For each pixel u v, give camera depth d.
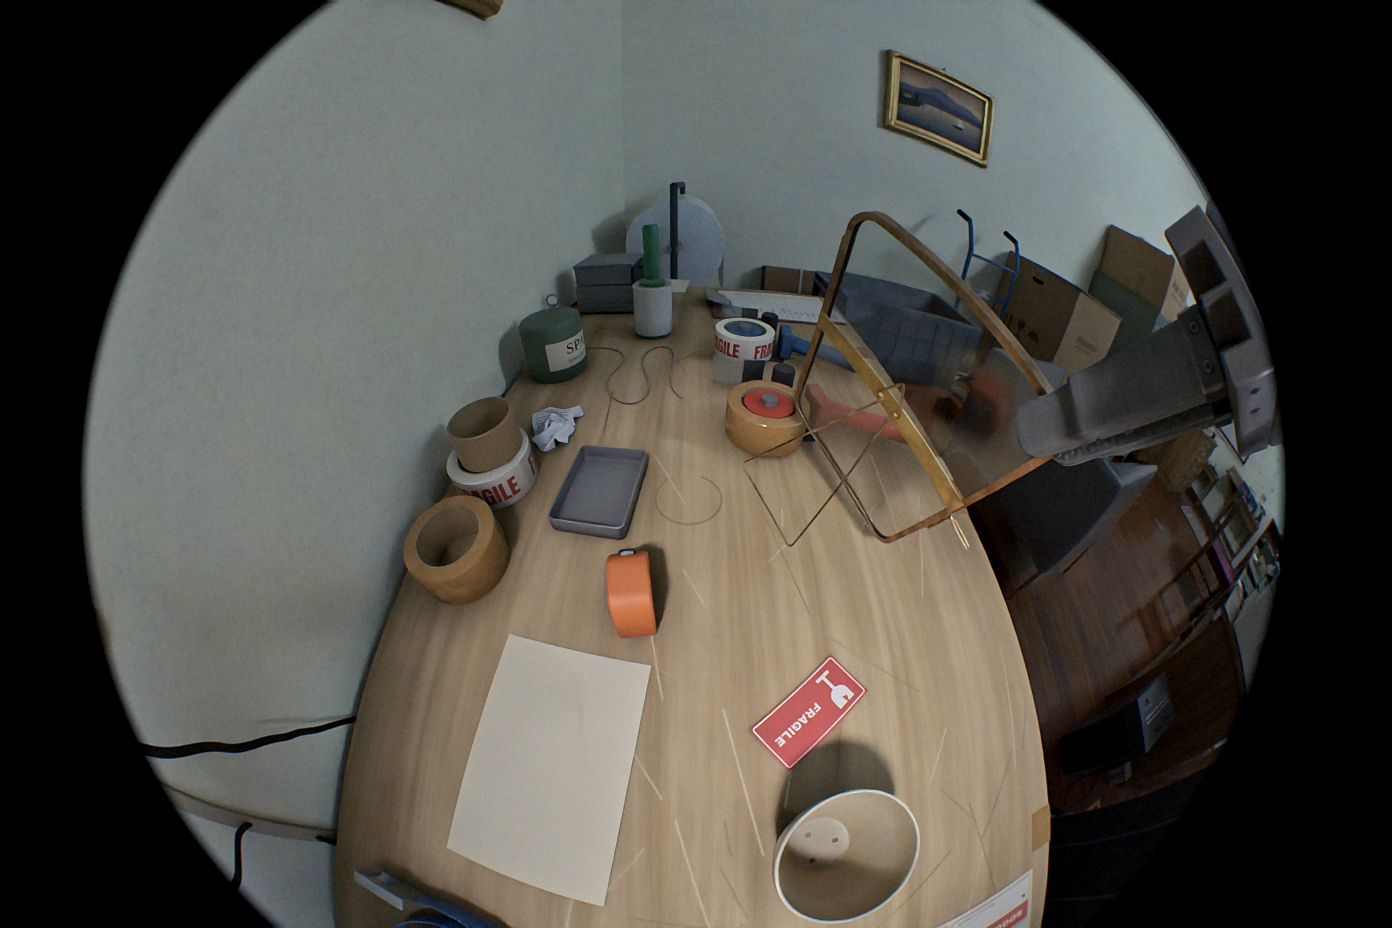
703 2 0.571
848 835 0.178
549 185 0.627
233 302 0.101
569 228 0.804
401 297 0.312
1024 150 0.753
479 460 0.372
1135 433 0.068
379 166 0.197
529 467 0.422
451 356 0.439
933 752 0.219
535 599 0.333
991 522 1.336
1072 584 1.055
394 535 0.346
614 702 0.269
